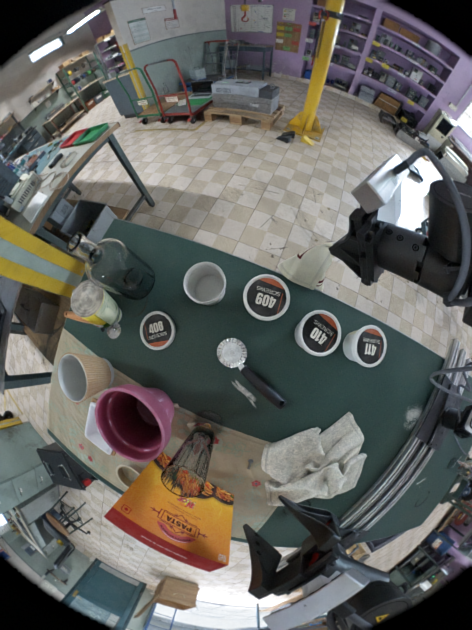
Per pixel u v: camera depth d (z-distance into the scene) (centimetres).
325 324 33.3
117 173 144.9
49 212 55.4
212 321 40.0
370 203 12.3
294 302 40.4
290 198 133.8
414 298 120.6
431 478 29.6
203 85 132.1
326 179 137.6
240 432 36.3
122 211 114.4
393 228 16.0
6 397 108.6
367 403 36.5
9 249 21.8
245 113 138.6
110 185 142.3
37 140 133.1
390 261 16.9
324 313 33.6
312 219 130.7
